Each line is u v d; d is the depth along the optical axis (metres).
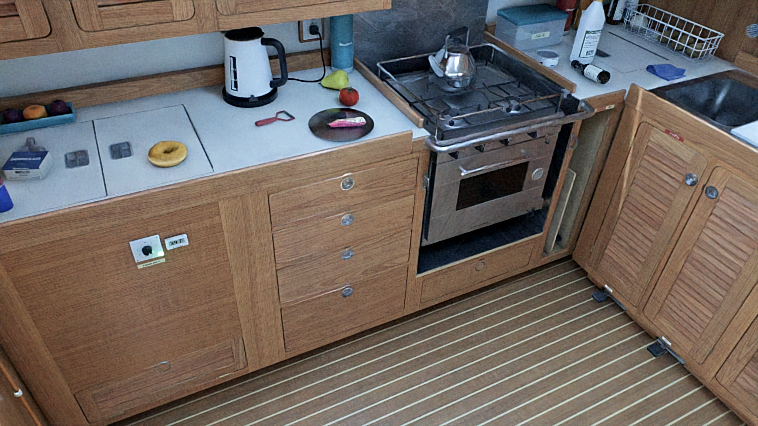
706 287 1.892
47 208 1.344
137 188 1.420
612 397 2.019
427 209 1.929
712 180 1.762
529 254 2.328
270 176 1.490
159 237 1.448
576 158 2.263
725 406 2.006
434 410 1.952
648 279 2.103
